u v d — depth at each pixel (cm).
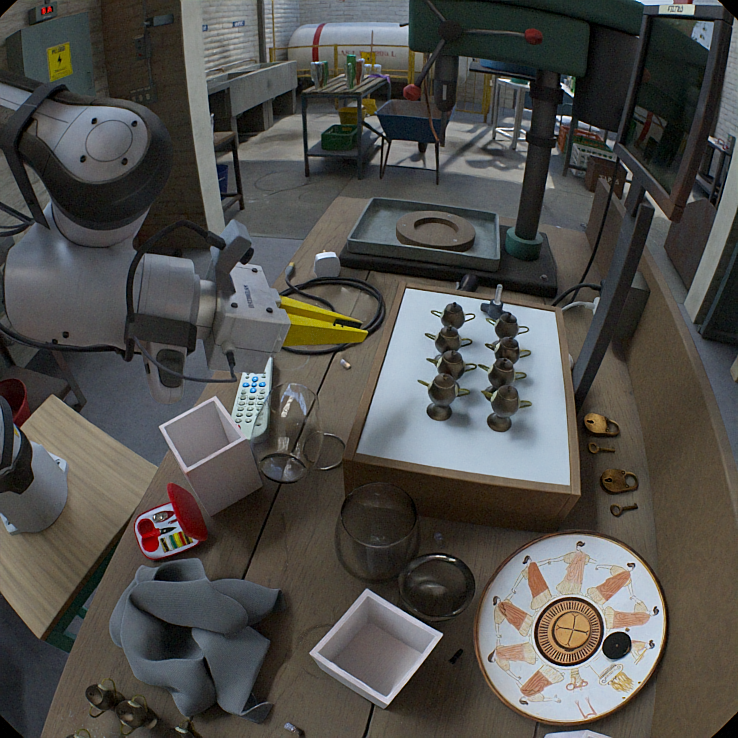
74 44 146.1
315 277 89.9
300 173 368.0
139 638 33.8
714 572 32.0
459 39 60.5
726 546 31.5
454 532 51.3
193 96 205.7
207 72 420.1
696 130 23.4
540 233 100.0
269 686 37.3
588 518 51.4
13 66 121.1
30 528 56.5
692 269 237.0
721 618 27.5
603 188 92.0
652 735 27.8
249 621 40.0
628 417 63.3
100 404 178.1
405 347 61.0
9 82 20.1
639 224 37.4
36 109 21.1
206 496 49.8
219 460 48.0
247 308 38.1
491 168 386.8
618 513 51.0
